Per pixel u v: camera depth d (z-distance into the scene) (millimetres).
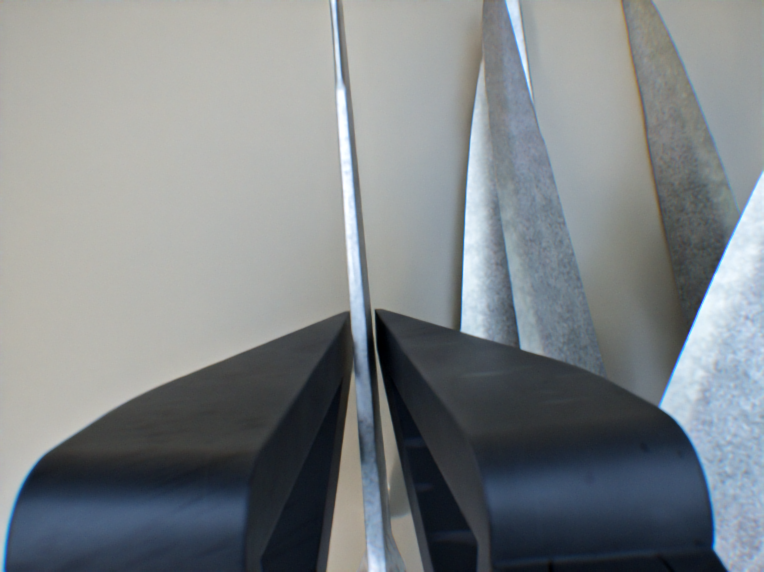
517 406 60
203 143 138
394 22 141
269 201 138
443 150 140
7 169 137
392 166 140
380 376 138
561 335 123
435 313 139
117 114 138
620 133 142
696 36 144
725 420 106
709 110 143
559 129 142
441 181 140
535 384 66
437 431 67
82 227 137
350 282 101
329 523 93
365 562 108
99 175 137
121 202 137
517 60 130
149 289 137
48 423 135
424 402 74
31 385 135
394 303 139
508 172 122
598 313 140
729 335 106
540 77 142
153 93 138
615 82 142
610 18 143
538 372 70
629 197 142
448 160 140
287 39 140
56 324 136
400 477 137
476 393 65
